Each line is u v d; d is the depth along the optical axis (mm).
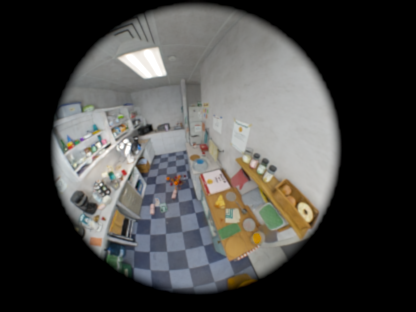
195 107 2551
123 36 226
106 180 1054
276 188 277
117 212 691
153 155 2906
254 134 541
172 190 1825
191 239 939
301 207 163
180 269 512
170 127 3353
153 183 1991
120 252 464
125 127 1846
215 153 1195
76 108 450
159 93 2654
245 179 612
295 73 155
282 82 240
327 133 101
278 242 242
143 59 724
